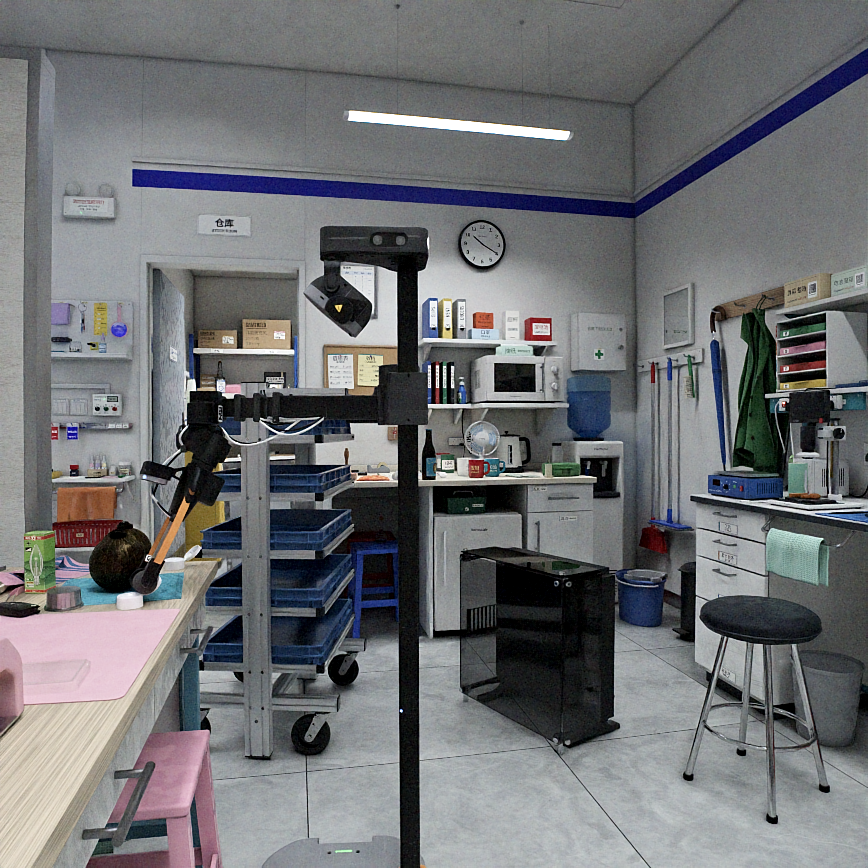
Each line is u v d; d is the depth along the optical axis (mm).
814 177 2750
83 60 3596
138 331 3669
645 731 2244
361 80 3911
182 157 3709
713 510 2577
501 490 3793
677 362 3775
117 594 1149
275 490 2099
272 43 3562
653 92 4015
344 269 3891
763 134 3053
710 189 3471
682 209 3733
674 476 3842
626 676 2756
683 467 3750
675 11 3274
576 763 2032
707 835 1647
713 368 3363
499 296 4092
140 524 3677
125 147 3647
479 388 3831
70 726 632
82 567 1375
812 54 2736
